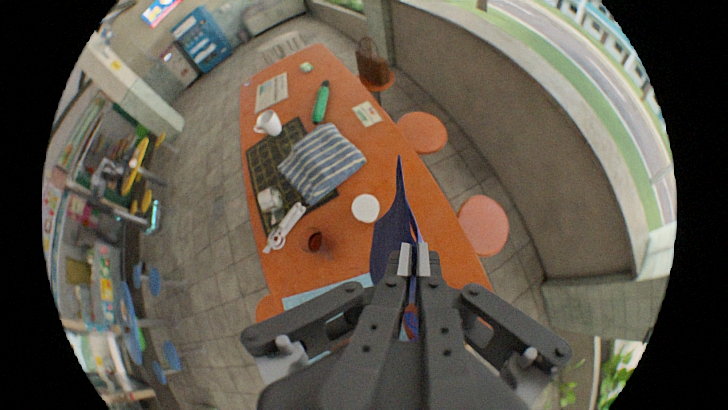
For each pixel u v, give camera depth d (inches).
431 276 3.37
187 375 45.34
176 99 137.14
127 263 77.37
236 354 47.49
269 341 2.24
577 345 19.79
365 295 3.40
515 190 44.47
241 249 58.76
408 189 23.91
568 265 28.66
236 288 54.89
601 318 13.17
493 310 2.24
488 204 32.67
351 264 22.41
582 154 18.43
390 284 3.26
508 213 47.21
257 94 36.58
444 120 60.00
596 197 17.42
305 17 124.44
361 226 23.56
